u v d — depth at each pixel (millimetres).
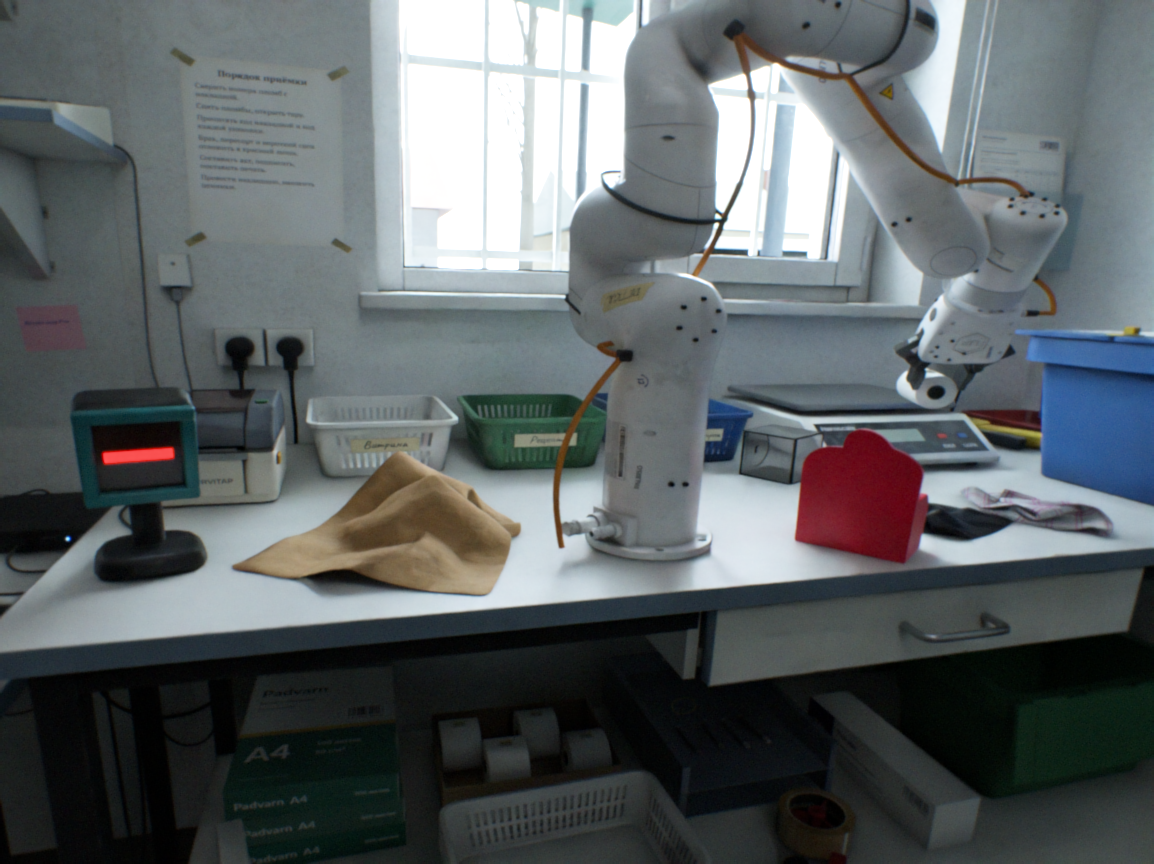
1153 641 1350
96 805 580
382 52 1226
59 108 829
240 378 1116
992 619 743
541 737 1197
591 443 1054
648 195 641
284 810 967
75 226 1052
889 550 719
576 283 756
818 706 1289
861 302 1594
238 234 1109
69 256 1060
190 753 1308
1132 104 1342
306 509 840
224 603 590
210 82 1047
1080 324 1457
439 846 1040
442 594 619
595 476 1021
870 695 1462
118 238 1070
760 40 583
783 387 1319
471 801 967
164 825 1232
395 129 1263
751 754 1184
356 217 1146
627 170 652
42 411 1104
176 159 1062
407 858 1017
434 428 987
